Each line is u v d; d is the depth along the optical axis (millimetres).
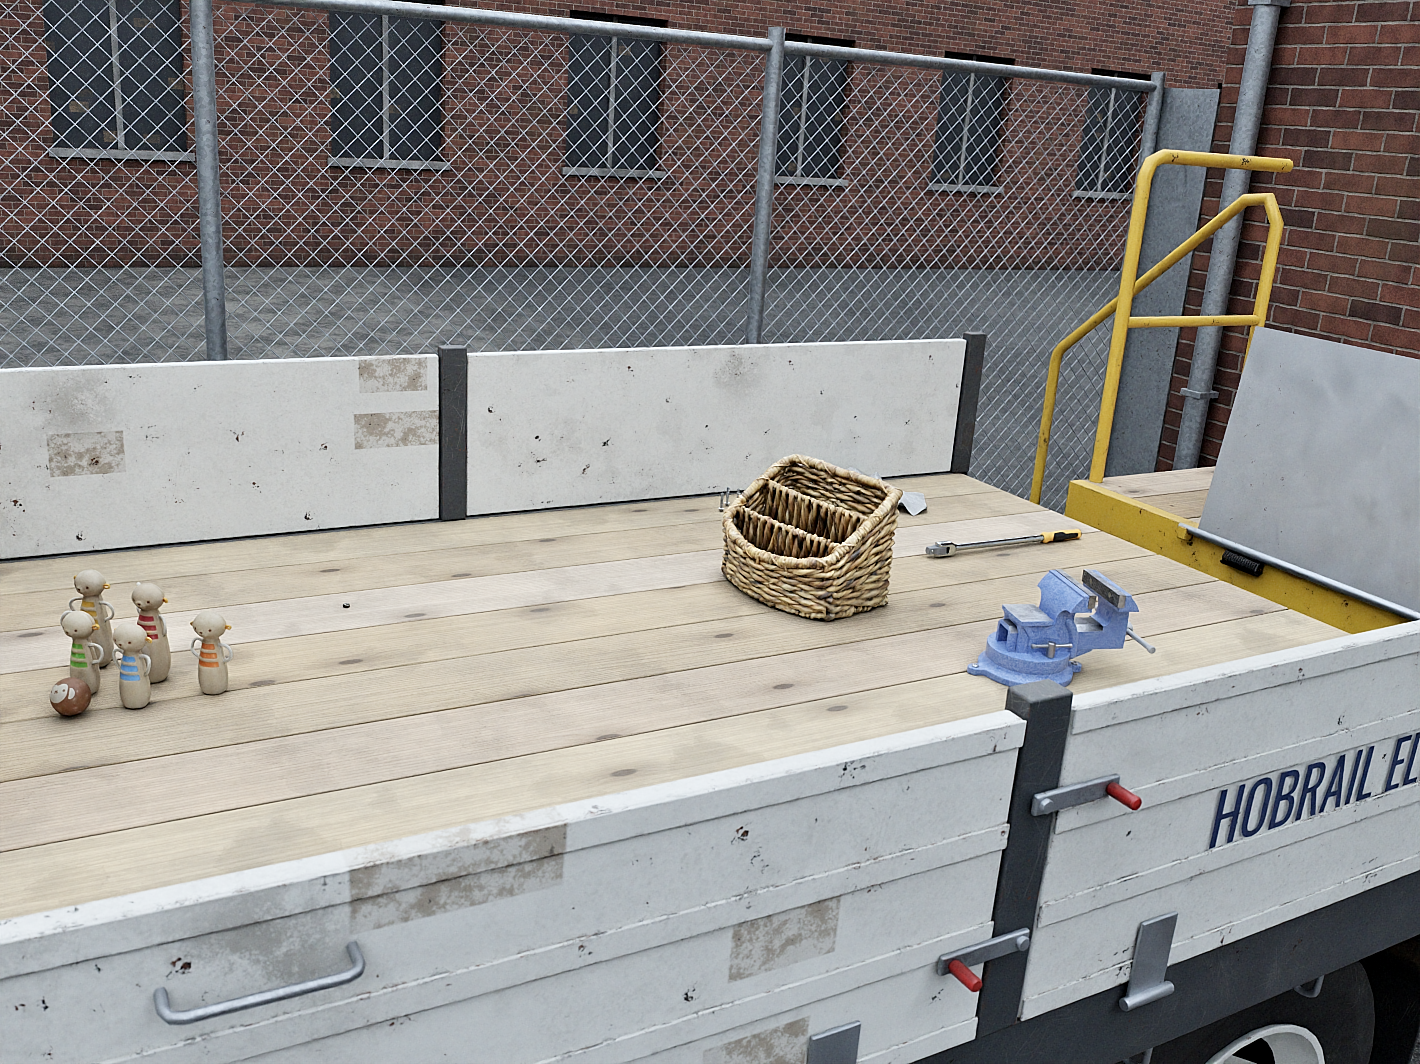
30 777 1800
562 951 1075
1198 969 1588
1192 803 1465
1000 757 1276
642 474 3265
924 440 3687
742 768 1141
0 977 847
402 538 2893
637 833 1075
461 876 1007
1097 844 1400
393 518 2976
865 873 1226
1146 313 5392
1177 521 3434
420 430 2942
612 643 2395
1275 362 3168
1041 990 1434
